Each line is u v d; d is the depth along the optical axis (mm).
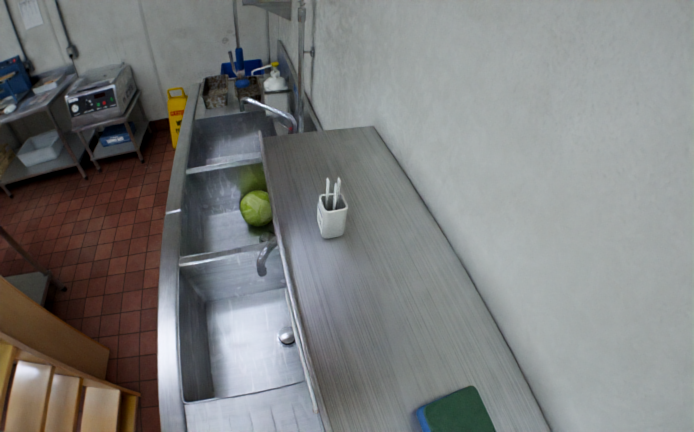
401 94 495
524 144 270
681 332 128
